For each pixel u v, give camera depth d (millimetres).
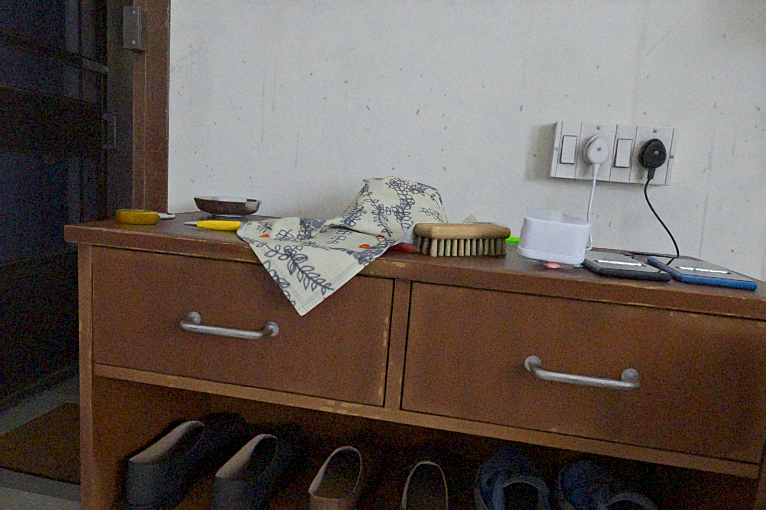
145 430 805
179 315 639
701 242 827
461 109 864
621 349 552
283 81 911
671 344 542
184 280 631
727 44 783
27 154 1842
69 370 2147
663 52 800
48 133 1915
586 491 761
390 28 866
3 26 1695
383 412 614
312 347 614
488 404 586
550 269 580
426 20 855
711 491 642
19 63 1772
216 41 922
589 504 739
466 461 935
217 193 961
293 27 895
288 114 917
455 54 854
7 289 1808
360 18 873
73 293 2145
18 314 1867
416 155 888
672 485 754
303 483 833
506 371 577
